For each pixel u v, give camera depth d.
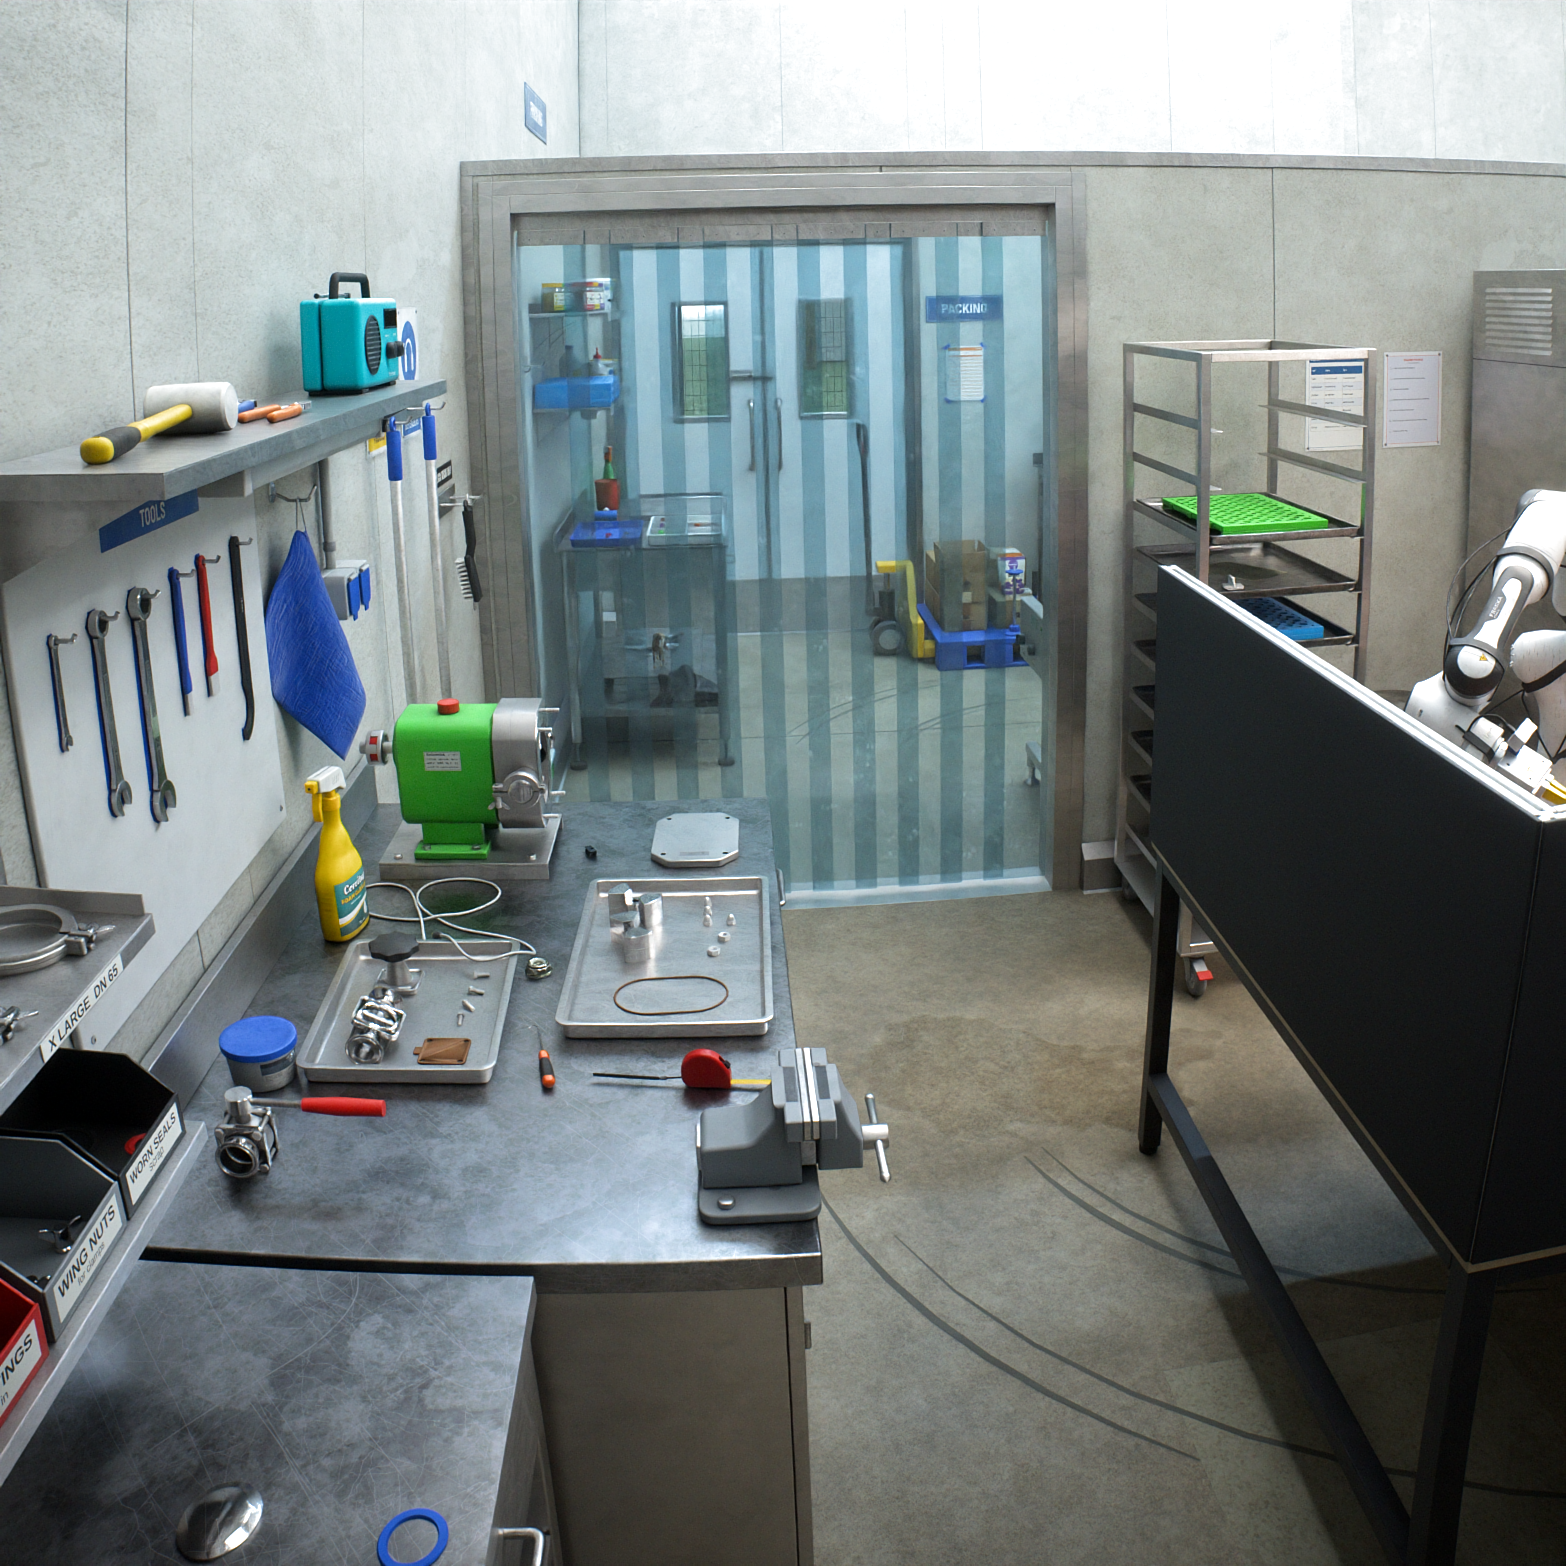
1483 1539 1.500
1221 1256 2.158
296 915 1.849
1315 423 3.838
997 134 7.001
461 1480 0.858
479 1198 1.235
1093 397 3.774
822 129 6.921
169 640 1.504
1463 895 1.299
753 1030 1.587
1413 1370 1.807
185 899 1.467
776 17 6.855
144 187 1.495
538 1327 1.151
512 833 2.190
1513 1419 1.685
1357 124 7.990
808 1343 1.180
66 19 1.269
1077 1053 2.946
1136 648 3.646
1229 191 3.763
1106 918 3.663
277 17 1.992
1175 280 3.769
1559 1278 1.967
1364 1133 1.496
